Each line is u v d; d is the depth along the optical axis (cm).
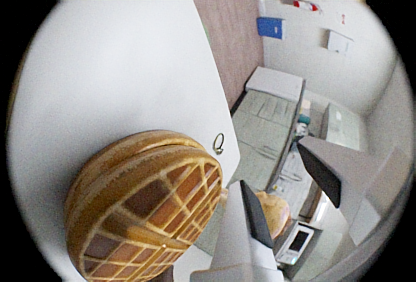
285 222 16.5
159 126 10.0
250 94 193.8
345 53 111.9
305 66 202.9
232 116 189.9
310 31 136.8
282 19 143.1
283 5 123.7
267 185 128.9
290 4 114.7
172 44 7.8
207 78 12.4
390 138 73.2
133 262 6.0
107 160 5.7
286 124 156.0
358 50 91.8
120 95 6.5
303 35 152.5
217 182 14.3
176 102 10.5
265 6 143.1
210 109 14.9
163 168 6.2
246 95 194.6
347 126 149.2
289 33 166.6
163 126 10.3
